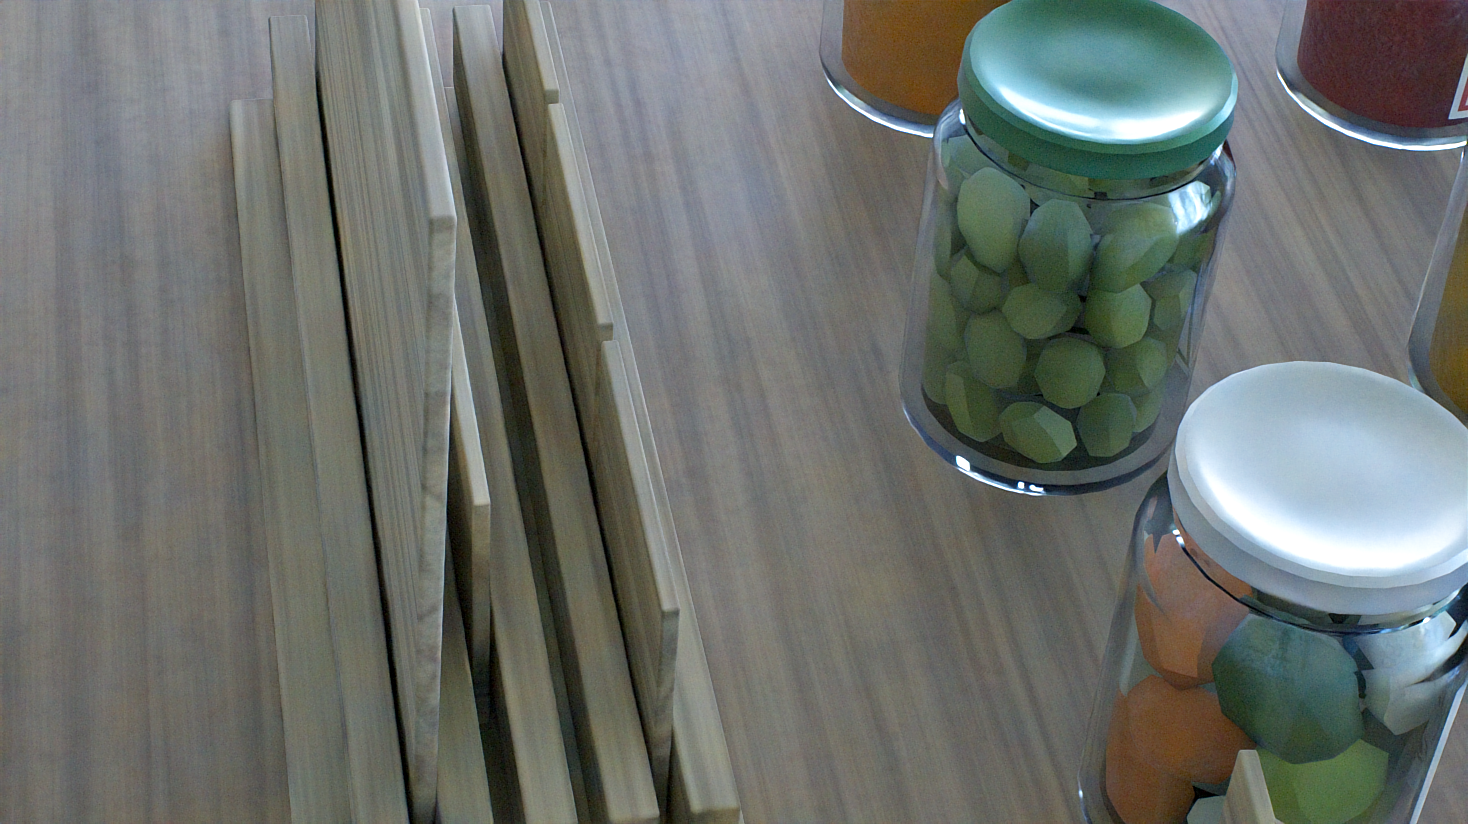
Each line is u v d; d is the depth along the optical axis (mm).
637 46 846
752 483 709
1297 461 566
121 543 680
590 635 622
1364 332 768
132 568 674
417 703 567
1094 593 688
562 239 685
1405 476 564
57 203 774
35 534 680
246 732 639
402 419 560
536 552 678
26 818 617
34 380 721
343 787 621
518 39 745
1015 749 649
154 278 753
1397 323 772
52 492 691
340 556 635
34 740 633
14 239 761
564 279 687
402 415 559
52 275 751
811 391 736
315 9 773
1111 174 643
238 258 761
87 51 827
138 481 696
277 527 679
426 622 550
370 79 592
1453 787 649
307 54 775
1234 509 554
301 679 644
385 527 622
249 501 693
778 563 689
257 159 784
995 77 657
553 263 708
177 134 800
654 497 593
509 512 648
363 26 603
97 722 638
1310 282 783
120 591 668
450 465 640
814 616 677
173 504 691
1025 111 646
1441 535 552
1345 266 789
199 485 696
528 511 688
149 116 805
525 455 695
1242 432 571
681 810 600
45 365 725
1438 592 549
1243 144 829
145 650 655
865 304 764
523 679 611
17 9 840
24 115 802
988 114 650
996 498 711
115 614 663
